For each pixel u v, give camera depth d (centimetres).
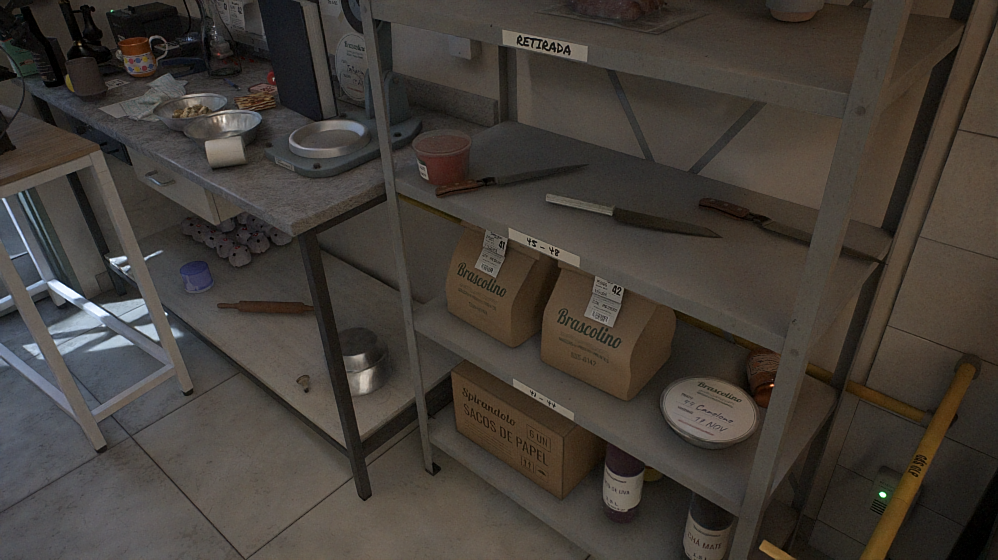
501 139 158.5
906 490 99.3
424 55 189.5
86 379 237.2
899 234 125.7
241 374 236.1
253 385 231.3
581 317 139.9
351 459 182.1
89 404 226.9
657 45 94.7
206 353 246.2
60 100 202.9
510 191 137.0
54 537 185.0
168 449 209.3
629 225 124.2
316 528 184.0
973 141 110.7
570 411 138.7
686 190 134.4
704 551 143.8
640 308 134.4
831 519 165.4
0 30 193.5
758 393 134.3
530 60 165.3
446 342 159.2
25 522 189.3
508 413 165.7
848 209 83.3
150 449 209.6
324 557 176.7
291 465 202.2
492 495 190.5
